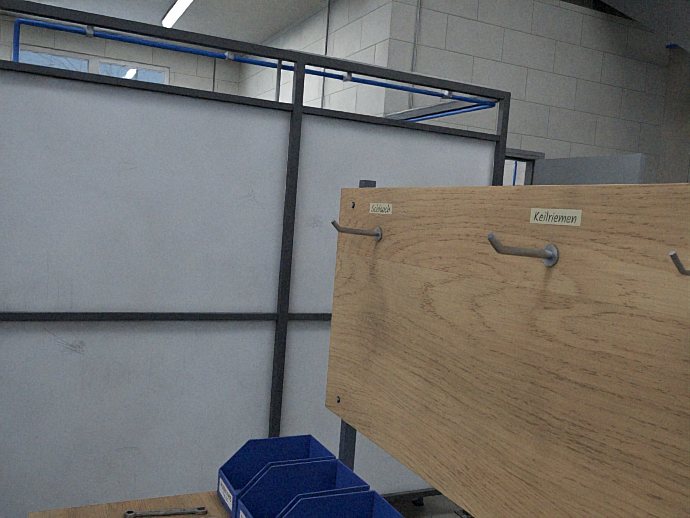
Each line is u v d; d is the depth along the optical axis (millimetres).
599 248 852
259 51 2740
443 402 1156
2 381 2473
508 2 4808
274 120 2837
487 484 1037
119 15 6338
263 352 2912
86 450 2626
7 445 2500
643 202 793
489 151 3339
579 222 884
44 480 2568
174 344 2739
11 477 2516
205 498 1508
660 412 760
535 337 953
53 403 2557
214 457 2858
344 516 1298
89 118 2520
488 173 3348
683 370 736
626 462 800
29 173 2448
